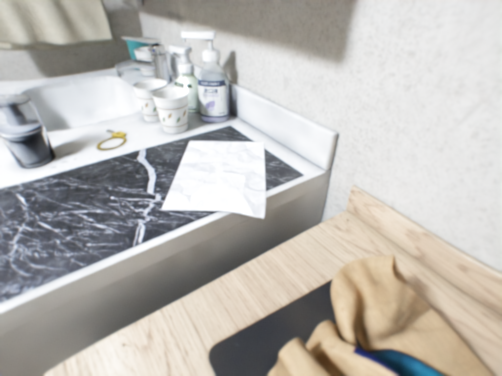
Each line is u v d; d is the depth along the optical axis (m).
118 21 1.048
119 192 0.447
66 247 0.357
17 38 0.875
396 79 0.359
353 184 0.474
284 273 0.389
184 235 0.382
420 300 0.291
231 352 0.304
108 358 0.302
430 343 0.295
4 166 0.512
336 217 0.477
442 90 0.320
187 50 0.645
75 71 1.049
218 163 0.514
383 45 0.358
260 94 0.605
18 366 0.339
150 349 0.309
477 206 0.329
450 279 0.373
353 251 0.419
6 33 0.863
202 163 0.514
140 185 0.462
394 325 0.291
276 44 0.517
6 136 0.469
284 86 0.536
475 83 0.295
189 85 0.673
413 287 0.370
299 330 0.323
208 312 0.344
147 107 0.635
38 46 0.926
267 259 0.407
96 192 0.447
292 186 0.463
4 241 0.366
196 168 0.501
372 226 0.455
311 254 0.415
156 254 0.371
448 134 0.329
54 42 0.913
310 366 0.230
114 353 0.306
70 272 0.327
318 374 0.226
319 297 0.356
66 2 0.890
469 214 0.339
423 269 0.392
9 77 0.965
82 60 1.045
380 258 0.287
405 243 0.413
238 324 0.332
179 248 0.389
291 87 0.521
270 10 0.501
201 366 0.296
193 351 0.308
